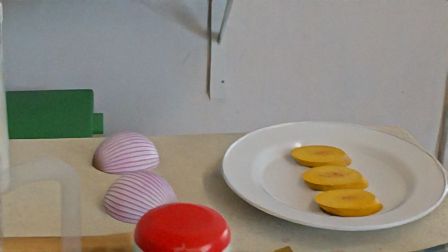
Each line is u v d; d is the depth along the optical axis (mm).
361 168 568
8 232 509
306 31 960
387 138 593
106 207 534
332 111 997
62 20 962
